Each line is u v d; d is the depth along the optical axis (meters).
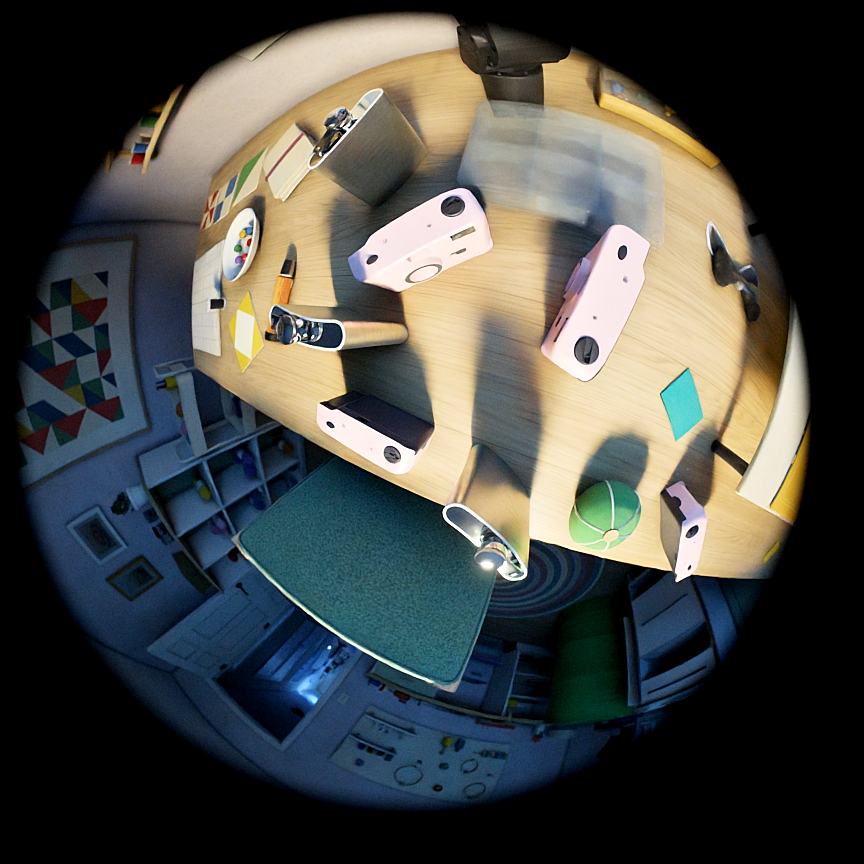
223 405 1.068
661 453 0.138
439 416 0.234
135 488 0.556
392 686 0.976
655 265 0.096
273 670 2.046
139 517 0.646
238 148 0.219
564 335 0.115
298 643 2.765
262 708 1.057
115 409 0.501
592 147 0.072
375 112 0.074
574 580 0.983
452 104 0.099
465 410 0.220
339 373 0.273
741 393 0.068
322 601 0.240
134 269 0.400
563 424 0.182
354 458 0.308
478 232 0.126
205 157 0.193
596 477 0.178
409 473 0.274
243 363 0.372
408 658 0.193
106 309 0.337
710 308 0.074
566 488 0.196
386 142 0.107
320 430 0.322
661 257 0.090
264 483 1.285
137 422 0.636
